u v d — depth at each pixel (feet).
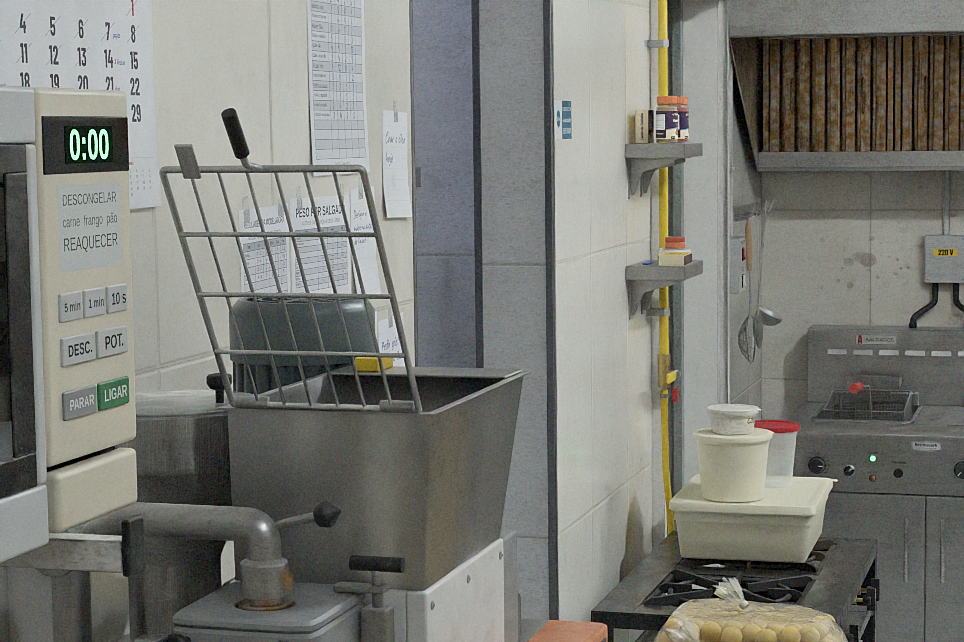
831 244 19.955
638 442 14.739
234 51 7.661
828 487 14.433
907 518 17.463
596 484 13.485
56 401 3.875
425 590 5.591
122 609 6.838
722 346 17.888
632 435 14.539
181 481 5.915
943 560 17.391
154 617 6.072
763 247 20.149
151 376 7.023
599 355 13.510
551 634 6.681
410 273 9.700
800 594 12.961
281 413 5.677
